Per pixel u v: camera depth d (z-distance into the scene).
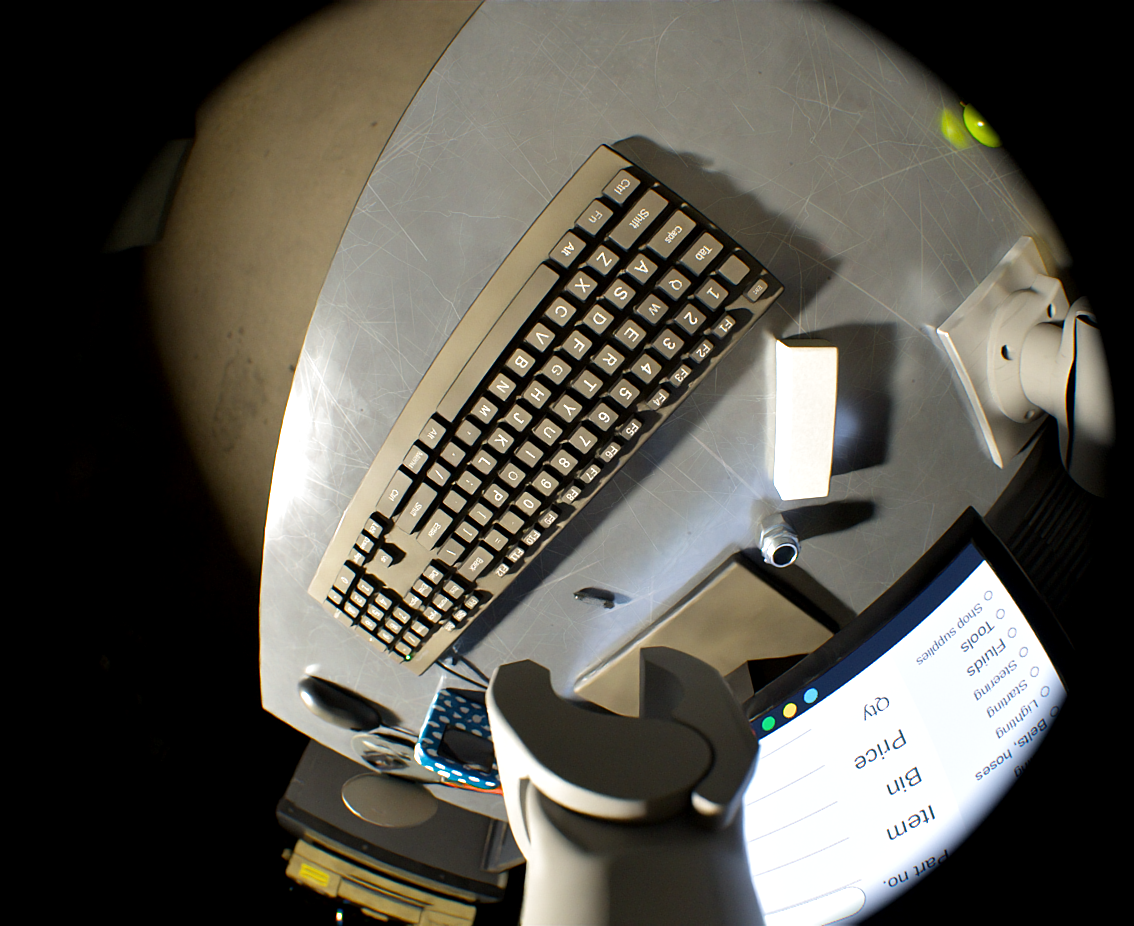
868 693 0.239
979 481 0.304
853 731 0.233
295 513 0.375
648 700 0.195
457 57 0.213
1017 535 0.263
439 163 0.249
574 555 0.363
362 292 0.289
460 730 0.417
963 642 0.199
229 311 1.301
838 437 0.304
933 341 0.265
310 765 1.096
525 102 0.228
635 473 0.330
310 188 1.116
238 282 1.254
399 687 0.464
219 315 1.308
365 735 0.512
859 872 0.161
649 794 0.104
